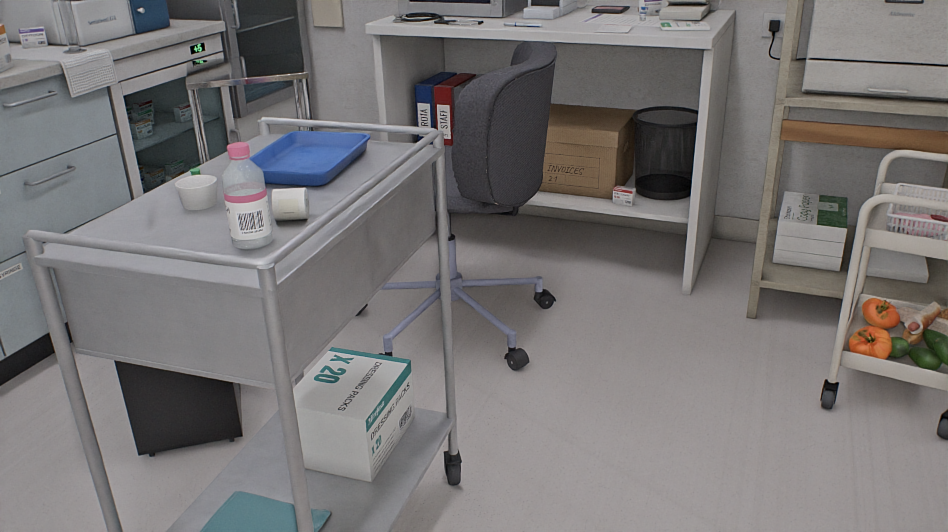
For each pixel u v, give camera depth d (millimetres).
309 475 1736
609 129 2912
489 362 2521
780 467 2036
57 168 2491
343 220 1291
